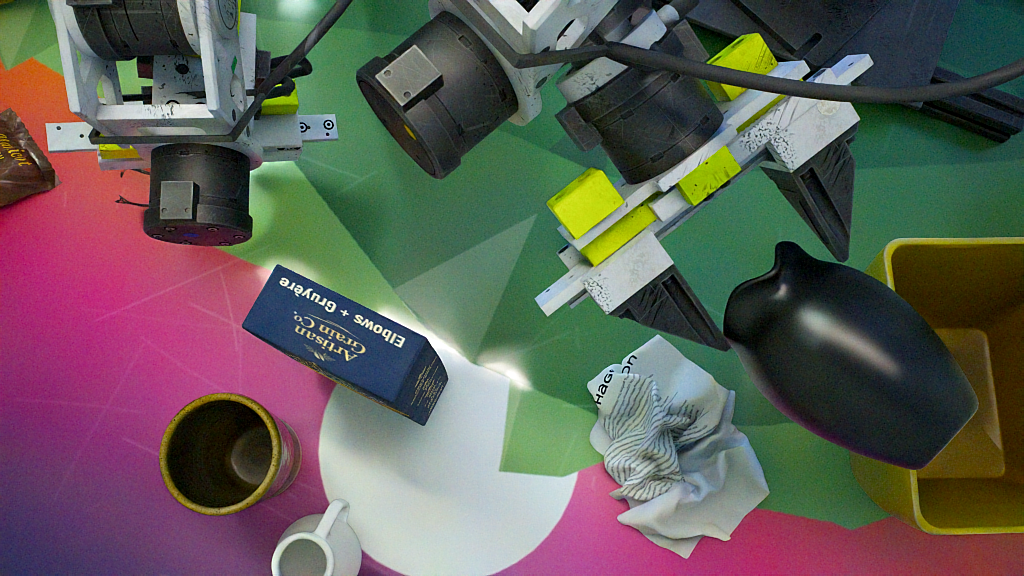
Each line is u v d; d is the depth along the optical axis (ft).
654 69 1.230
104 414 2.294
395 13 2.558
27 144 2.459
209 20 1.395
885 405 1.293
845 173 1.394
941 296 2.161
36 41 2.531
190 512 2.240
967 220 2.427
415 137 1.207
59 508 2.241
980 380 2.320
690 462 2.257
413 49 1.175
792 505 2.253
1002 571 2.220
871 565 2.221
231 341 2.339
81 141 1.981
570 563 2.218
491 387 2.316
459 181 2.444
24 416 2.292
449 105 1.207
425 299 2.368
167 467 1.918
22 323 2.347
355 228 2.412
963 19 2.564
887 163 2.463
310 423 2.292
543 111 2.492
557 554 2.222
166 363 2.325
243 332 2.345
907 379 1.286
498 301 2.368
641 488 2.188
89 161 2.451
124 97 1.612
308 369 2.324
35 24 2.543
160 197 1.571
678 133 1.303
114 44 1.420
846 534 2.237
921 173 2.457
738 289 1.399
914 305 2.213
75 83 1.418
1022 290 2.142
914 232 2.418
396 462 2.271
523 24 1.019
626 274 1.374
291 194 2.433
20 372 2.318
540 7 1.003
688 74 1.152
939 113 2.461
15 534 2.226
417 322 2.354
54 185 2.433
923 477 2.261
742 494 2.236
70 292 2.367
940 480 2.242
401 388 1.632
